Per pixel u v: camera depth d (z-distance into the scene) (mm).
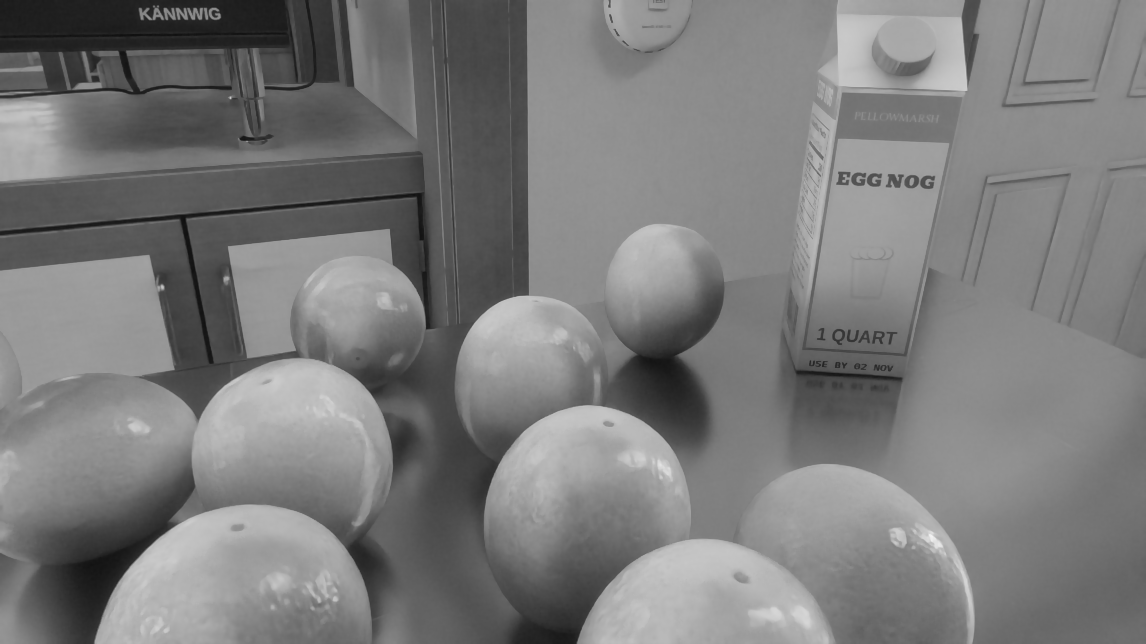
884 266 461
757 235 1367
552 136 1137
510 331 355
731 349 524
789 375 492
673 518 266
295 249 1117
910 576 235
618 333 490
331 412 297
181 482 322
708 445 418
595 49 1113
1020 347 536
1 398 378
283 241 1105
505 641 295
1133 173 1747
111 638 203
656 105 1188
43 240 985
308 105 1491
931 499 380
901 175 439
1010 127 1527
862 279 466
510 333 355
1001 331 559
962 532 358
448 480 385
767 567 215
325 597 219
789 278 534
